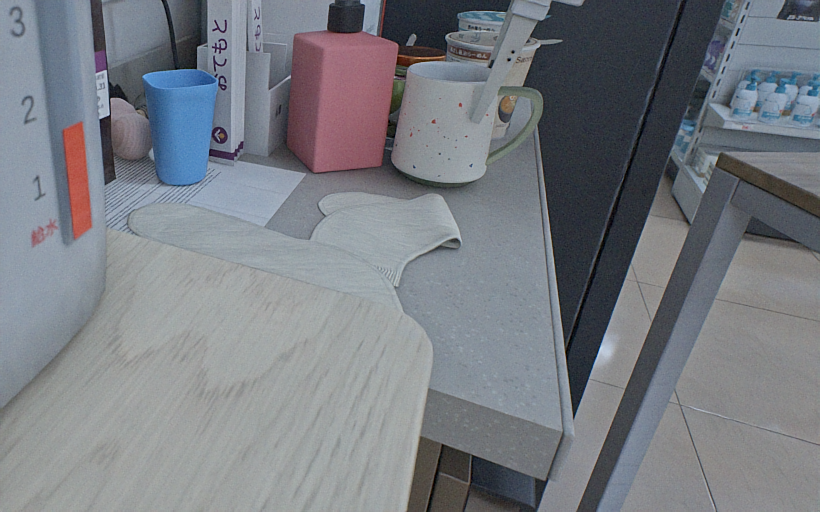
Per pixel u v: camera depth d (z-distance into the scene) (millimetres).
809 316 1741
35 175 210
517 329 348
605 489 736
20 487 199
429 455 321
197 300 297
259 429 221
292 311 288
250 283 310
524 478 332
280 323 279
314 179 552
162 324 279
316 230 456
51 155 217
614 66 816
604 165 867
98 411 230
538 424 283
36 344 231
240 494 196
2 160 193
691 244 607
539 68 861
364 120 550
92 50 254
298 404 232
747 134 2300
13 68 190
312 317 283
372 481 200
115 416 228
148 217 479
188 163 525
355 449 212
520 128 680
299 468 205
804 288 1872
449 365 321
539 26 841
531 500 319
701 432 1355
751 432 1353
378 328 275
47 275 227
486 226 465
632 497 1205
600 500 745
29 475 204
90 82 243
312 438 217
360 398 235
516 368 318
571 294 958
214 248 432
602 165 868
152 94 499
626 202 873
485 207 495
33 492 198
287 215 486
